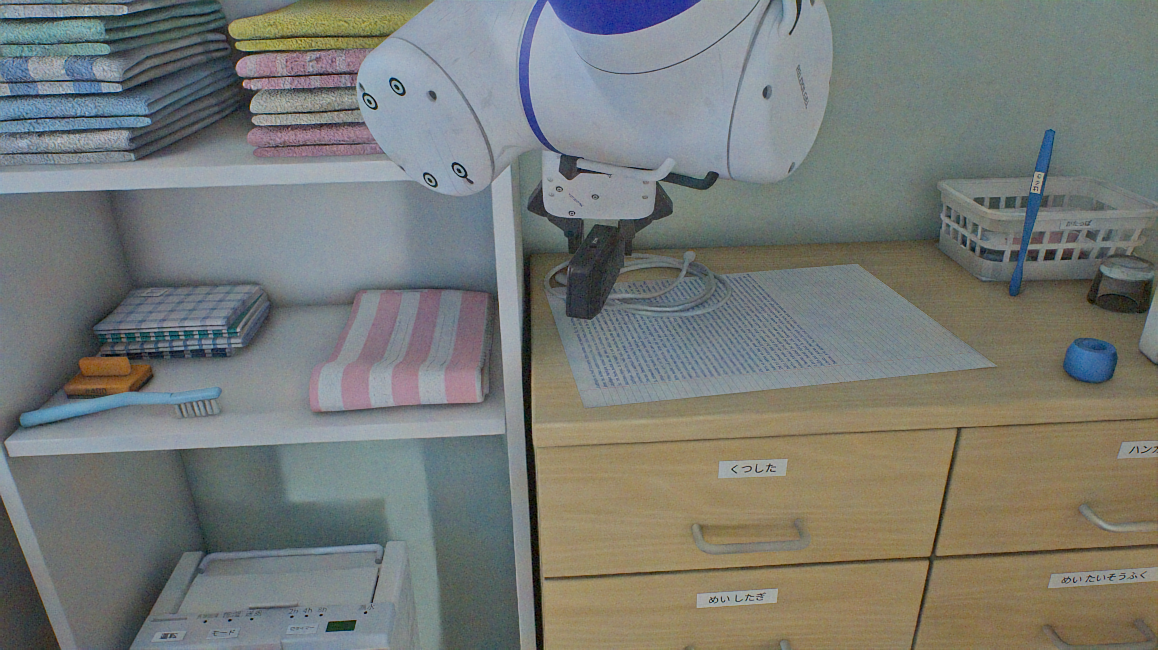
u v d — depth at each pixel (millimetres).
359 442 1252
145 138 765
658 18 337
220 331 989
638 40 348
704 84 370
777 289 999
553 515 776
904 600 850
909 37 1045
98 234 1032
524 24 433
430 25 447
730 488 775
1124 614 878
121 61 716
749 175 400
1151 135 1119
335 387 861
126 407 892
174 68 825
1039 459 782
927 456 773
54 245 937
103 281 1039
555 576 809
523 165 1085
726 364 823
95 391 905
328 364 893
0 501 903
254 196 1074
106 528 1023
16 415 858
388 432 856
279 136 742
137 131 751
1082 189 1108
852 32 1038
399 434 858
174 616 1055
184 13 839
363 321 1034
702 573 820
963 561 832
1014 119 1098
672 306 955
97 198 1033
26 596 963
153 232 1086
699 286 1013
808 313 933
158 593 1151
